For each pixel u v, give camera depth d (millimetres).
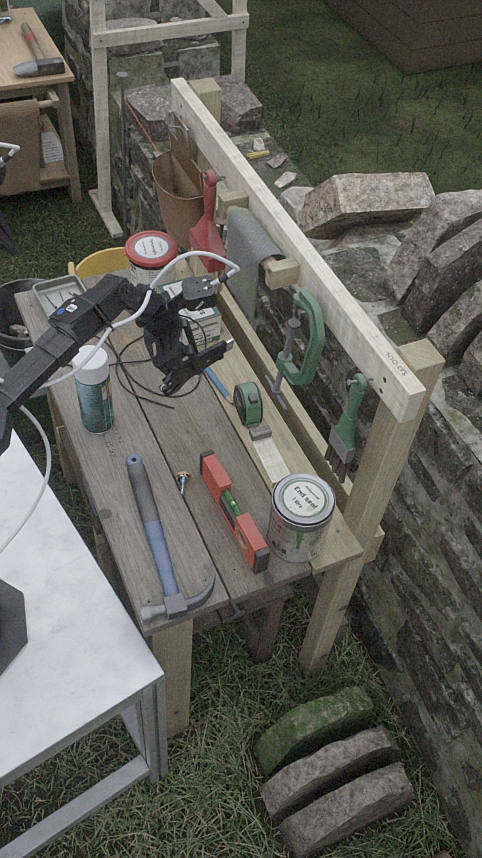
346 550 1305
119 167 2755
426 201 1705
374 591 1778
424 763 1669
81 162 3207
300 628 1883
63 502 2119
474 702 1457
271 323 1878
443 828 1652
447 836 1614
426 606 1571
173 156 1541
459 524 1380
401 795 1557
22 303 1652
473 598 1370
